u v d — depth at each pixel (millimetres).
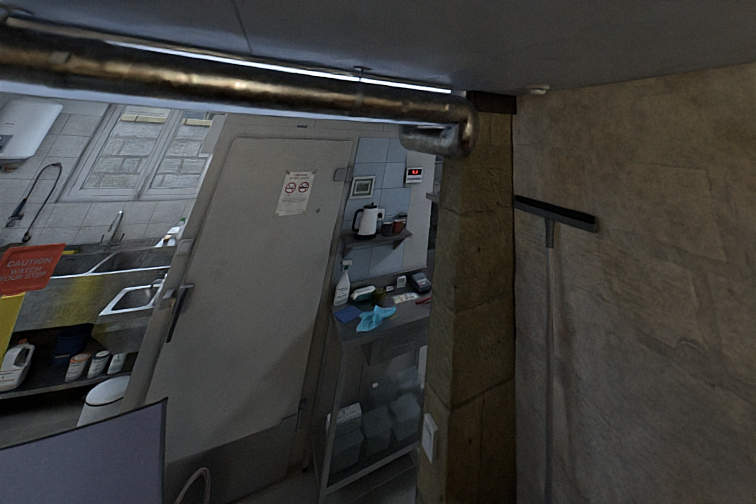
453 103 1069
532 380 983
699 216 754
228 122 2060
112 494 669
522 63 832
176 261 1668
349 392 1888
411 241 2482
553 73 950
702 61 756
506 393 1005
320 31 623
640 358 757
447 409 902
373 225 2203
